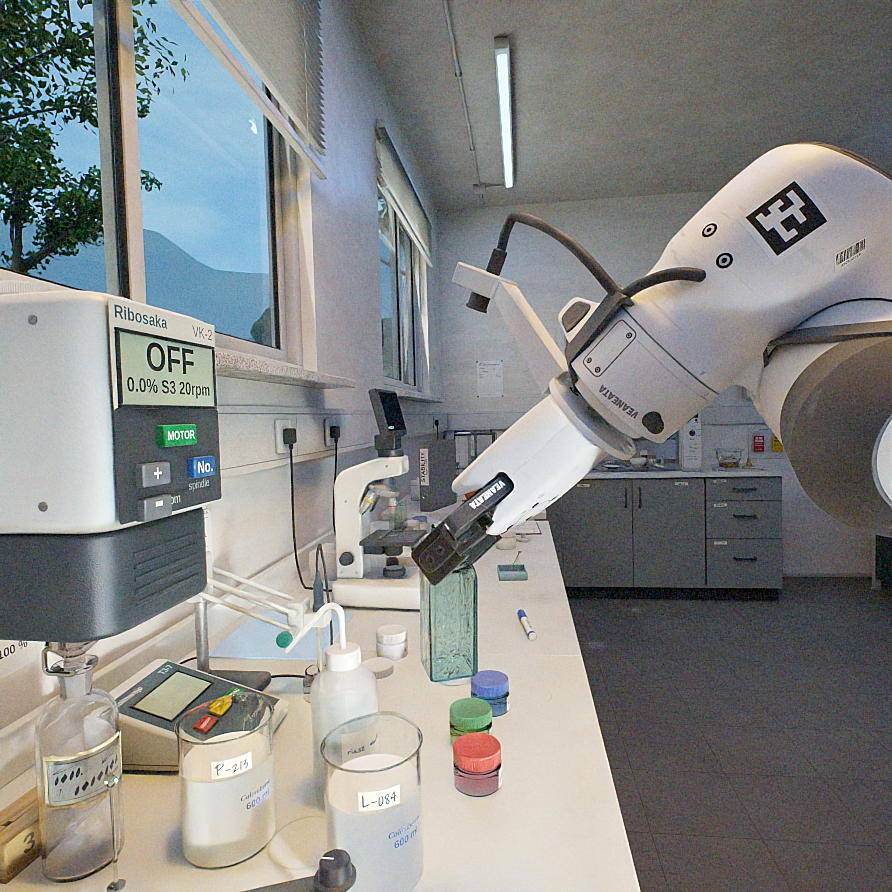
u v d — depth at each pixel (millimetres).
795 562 4523
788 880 1617
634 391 337
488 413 4722
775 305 306
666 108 3240
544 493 374
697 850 1736
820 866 1663
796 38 2655
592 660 3088
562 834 581
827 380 256
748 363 339
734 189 313
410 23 2485
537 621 1181
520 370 4716
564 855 553
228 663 1015
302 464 1726
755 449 4491
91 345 279
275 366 1266
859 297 317
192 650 1072
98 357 281
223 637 1138
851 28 2595
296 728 795
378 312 2696
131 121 1065
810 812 1886
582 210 4602
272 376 1307
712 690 2723
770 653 3116
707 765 2149
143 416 304
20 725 707
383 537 1320
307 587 1442
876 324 261
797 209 289
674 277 314
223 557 1262
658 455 4512
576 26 2533
